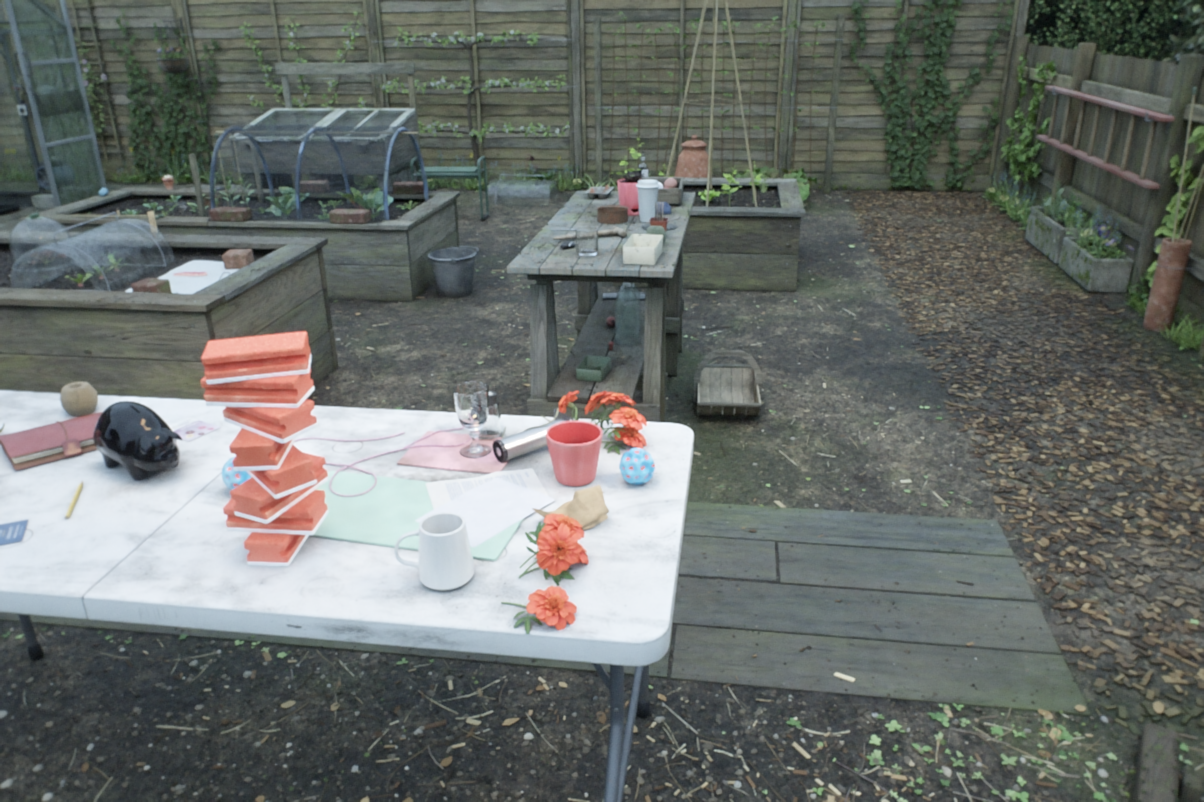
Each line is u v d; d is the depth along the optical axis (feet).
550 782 6.685
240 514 4.841
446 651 8.059
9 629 8.466
